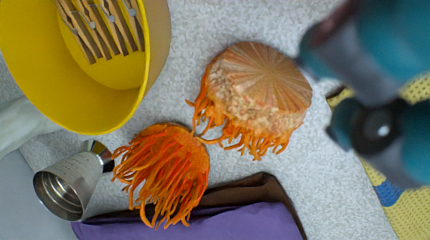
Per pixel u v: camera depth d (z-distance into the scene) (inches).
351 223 10.52
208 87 6.89
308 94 7.14
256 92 6.38
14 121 8.20
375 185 8.98
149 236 10.25
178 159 9.65
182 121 10.09
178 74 9.40
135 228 10.30
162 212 7.99
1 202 11.07
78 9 8.97
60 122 7.79
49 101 8.12
